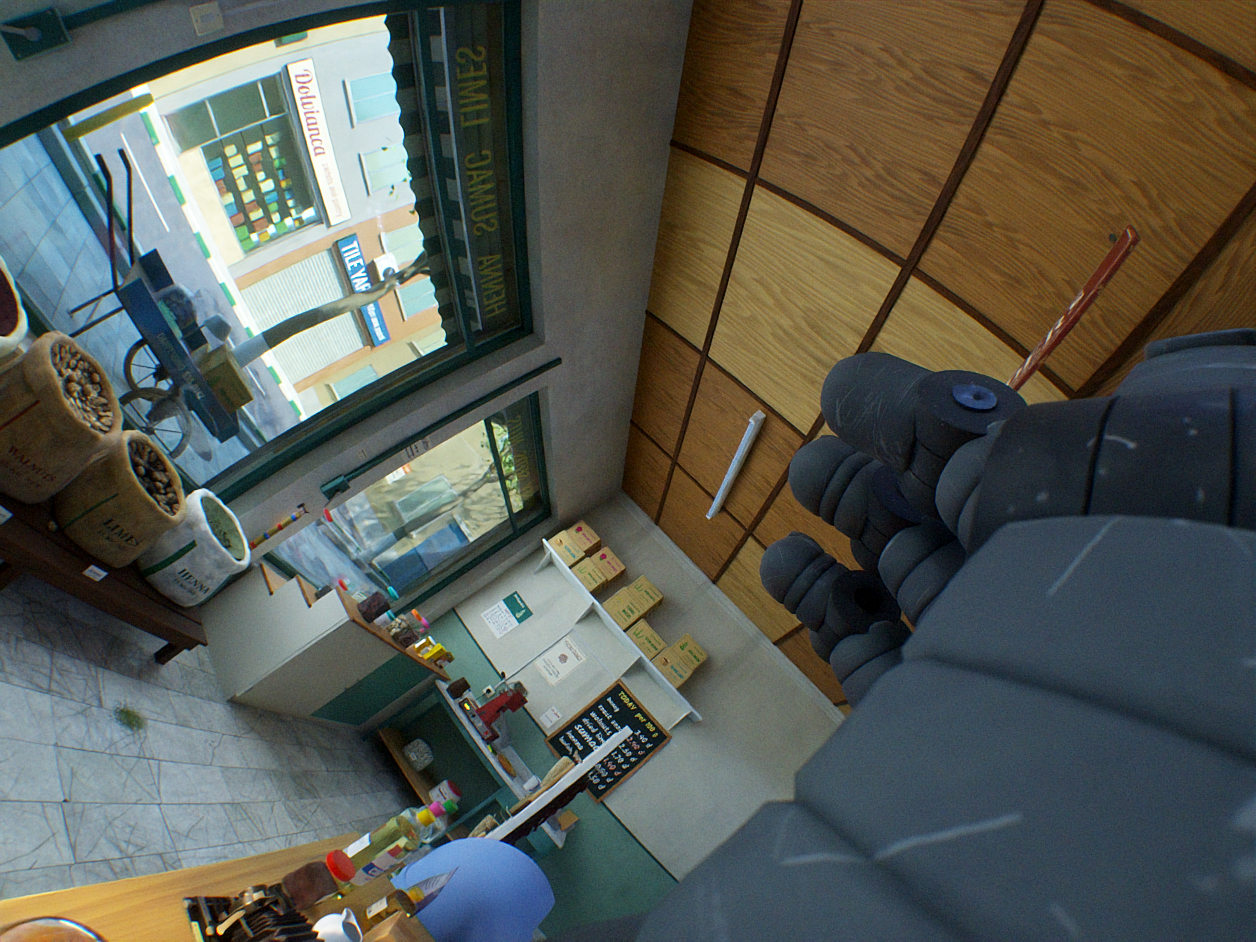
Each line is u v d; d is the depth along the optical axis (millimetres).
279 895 350
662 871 3042
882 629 89
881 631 88
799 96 1503
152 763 934
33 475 656
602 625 4226
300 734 2122
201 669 1576
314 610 1968
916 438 64
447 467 11138
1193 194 668
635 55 1589
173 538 1259
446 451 11401
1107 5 555
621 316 2960
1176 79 540
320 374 12166
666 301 2894
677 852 3143
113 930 188
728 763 3610
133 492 969
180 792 975
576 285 2474
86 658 888
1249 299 654
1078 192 960
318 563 4930
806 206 1800
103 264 1985
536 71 1411
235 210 7549
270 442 2064
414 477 10864
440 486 10809
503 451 9142
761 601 4000
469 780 3296
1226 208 606
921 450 63
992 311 1434
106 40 445
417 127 2626
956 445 56
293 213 8716
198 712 1365
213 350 2098
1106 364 1149
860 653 88
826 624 98
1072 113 831
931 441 60
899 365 69
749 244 2167
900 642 86
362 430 2166
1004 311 1395
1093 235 993
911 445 65
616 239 2417
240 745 1513
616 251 2488
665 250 2637
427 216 3233
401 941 517
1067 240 1074
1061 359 1296
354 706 2629
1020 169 1071
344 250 10141
